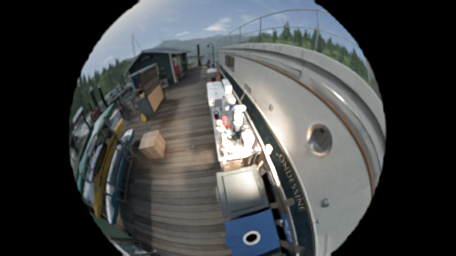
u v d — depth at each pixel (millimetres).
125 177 1622
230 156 1277
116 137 1386
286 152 1273
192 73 7765
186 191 1695
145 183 1665
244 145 1277
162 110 3663
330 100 493
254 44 1338
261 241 565
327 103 528
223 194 979
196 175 1943
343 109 372
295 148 1090
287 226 498
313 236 387
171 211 1373
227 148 1323
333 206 357
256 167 1196
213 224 1277
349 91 259
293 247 294
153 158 2124
